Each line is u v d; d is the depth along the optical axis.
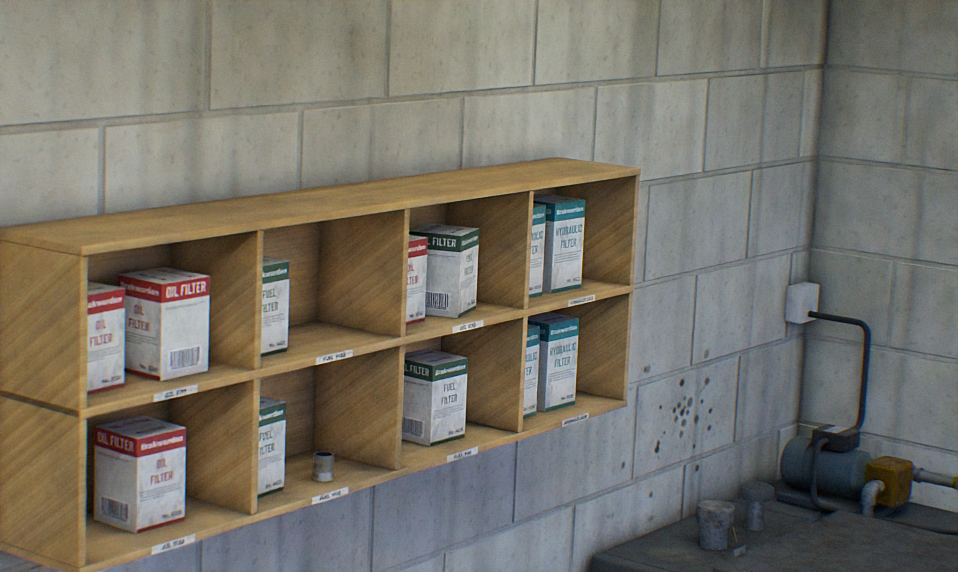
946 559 4.250
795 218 4.862
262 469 3.213
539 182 3.620
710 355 4.623
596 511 4.322
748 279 4.716
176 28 3.125
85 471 2.830
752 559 4.197
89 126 3.015
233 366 3.103
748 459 4.846
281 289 3.191
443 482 3.860
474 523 3.963
